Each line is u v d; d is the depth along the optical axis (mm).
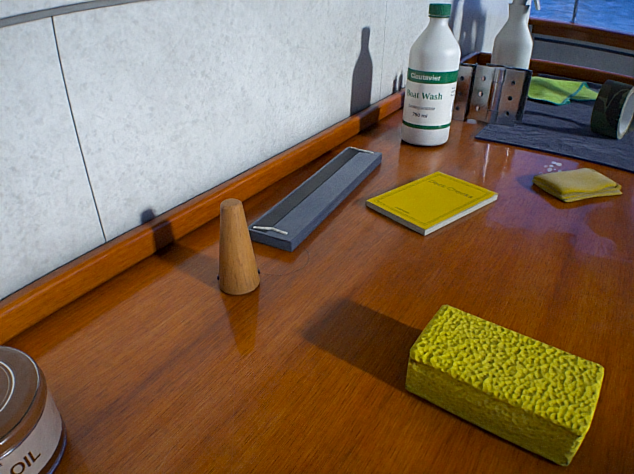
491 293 466
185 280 484
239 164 633
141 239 499
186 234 557
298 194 616
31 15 356
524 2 1129
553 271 498
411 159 762
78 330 421
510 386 314
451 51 730
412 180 693
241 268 448
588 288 472
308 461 314
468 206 603
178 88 511
